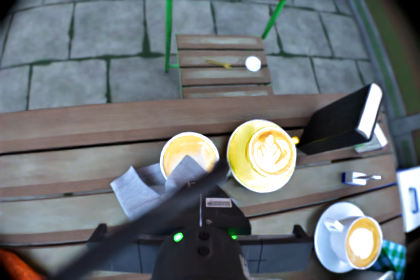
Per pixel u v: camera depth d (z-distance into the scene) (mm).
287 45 1423
